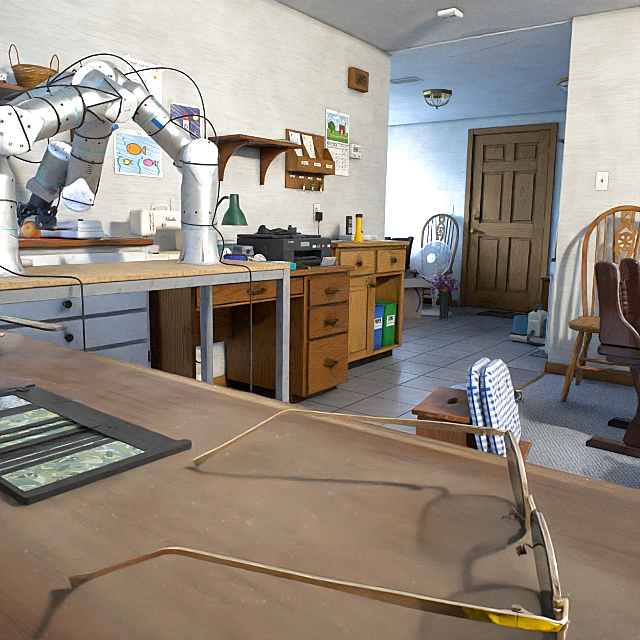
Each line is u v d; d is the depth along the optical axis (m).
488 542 0.222
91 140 1.865
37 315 2.157
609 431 2.895
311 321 3.146
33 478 0.262
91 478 0.265
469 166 6.967
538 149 6.509
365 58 4.353
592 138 3.718
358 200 4.480
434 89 5.591
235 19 3.309
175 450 0.301
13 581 0.192
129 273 1.677
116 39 2.741
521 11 3.622
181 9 3.012
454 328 5.743
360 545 0.219
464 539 0.224
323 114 4.031
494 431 0.275
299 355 3.170
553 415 3.132
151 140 2.958
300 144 3.833
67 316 2.252
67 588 0.189
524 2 3.473
